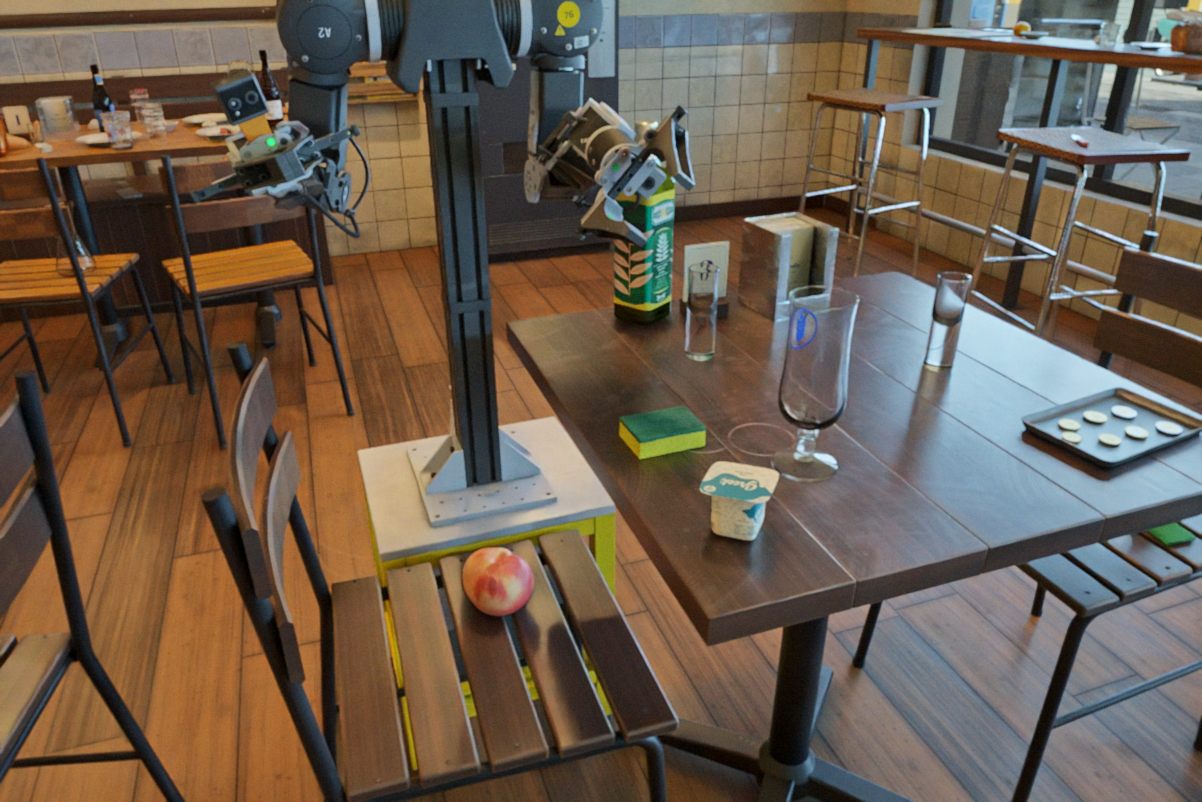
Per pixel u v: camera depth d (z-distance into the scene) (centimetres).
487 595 108.1
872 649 169.6
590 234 405.4
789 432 95.7
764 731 151.4
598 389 106.1
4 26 332.6
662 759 99.8
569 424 100.8
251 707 157.3
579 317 128.6
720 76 439.9
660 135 89.2
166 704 158.0
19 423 92.8
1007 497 83.3
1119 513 80.7
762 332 122.5
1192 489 84.2
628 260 121.7
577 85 114.0
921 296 135.7
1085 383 106.4
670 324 125.7
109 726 153.2
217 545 202.9
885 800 132.5
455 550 126.3
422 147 406.7
